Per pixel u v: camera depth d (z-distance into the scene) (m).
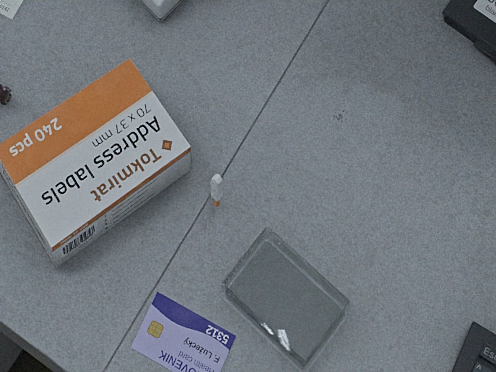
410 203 1.225
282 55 1.293
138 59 1.287
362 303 1.181
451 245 1.208
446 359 1.160
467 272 1.196
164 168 1.194
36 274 1.187
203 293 1.182
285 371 1.152
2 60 1.284
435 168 1.242
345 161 1.243
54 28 1.301
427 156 1.247
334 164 1.241
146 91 1.225
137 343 1.159
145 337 1.162
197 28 1.304
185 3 1.317
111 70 1.234
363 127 1.259
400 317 1.176
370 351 1.161
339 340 1.165
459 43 1.303
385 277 1.192
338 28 1.308
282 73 1.284
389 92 1.277
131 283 1.185
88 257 1.195
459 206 1.225
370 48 1.298
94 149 1.197
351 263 1.198
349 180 1.234
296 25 1.308
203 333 1.164
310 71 1.285
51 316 1.169
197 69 1.284
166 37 1.299
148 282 1.186
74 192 1.177
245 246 1.203
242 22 1.308
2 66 1.281
